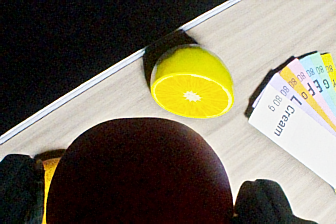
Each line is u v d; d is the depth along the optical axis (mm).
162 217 106
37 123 411
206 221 112
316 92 501
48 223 120
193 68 379
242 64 484
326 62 516
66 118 420
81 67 1333
